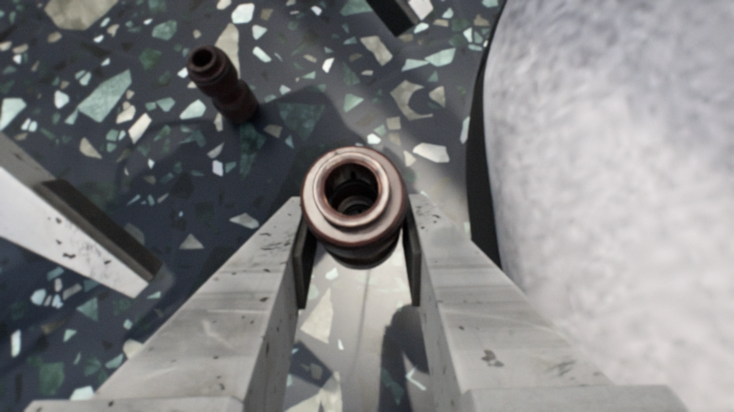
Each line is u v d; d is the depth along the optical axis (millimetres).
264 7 338
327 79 311
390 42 314
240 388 65
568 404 56
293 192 287
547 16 129
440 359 81
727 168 108
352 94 304
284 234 111
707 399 95
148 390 65
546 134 127
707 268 104
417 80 301
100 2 362
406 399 240
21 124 333
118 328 273
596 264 114
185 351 72
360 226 100
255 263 98
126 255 107
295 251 107
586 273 115
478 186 178
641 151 113
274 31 330
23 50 356
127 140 316
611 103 117
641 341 104
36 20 365
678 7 113
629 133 115
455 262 97
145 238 290
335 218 100
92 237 105
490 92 147
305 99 308
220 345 73
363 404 242
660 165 112
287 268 99
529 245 130
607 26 119
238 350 72
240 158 300
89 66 342
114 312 277
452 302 83
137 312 275
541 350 71
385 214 104
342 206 130
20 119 334
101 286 283
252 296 86
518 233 134
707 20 111
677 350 100
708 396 95
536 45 131
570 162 122
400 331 251
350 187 122
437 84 298
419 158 283
